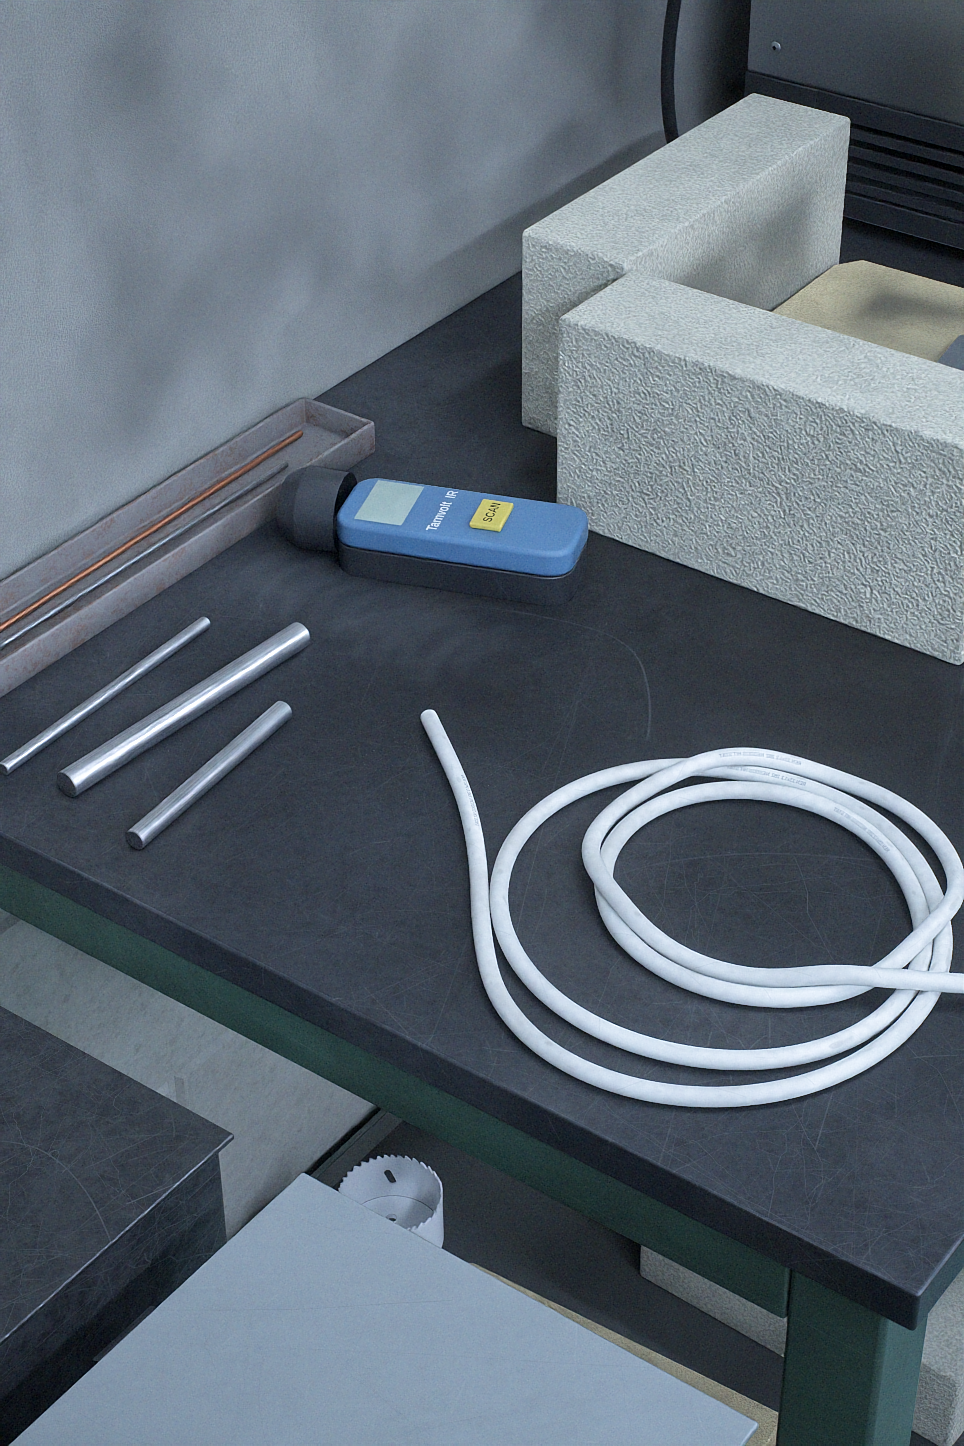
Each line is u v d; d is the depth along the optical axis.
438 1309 0.884
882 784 1.103
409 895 1.044
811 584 1.204
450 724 1.141
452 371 1.413
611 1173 0.939
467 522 1.224
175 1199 0.942
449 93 1.391
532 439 1.350
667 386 1.198
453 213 1.434
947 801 1.093
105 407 1.246
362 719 1.144
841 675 1.170
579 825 1.081
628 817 1.072
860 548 1.175
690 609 1.216
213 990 1.058
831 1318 0.919
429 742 1.130
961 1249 0.893
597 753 1.122
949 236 1.514
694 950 1.015
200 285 1.272
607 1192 0.963
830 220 1.436
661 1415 0.847
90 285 1.206
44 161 1.152
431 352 1.432
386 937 1.022
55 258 1.180
